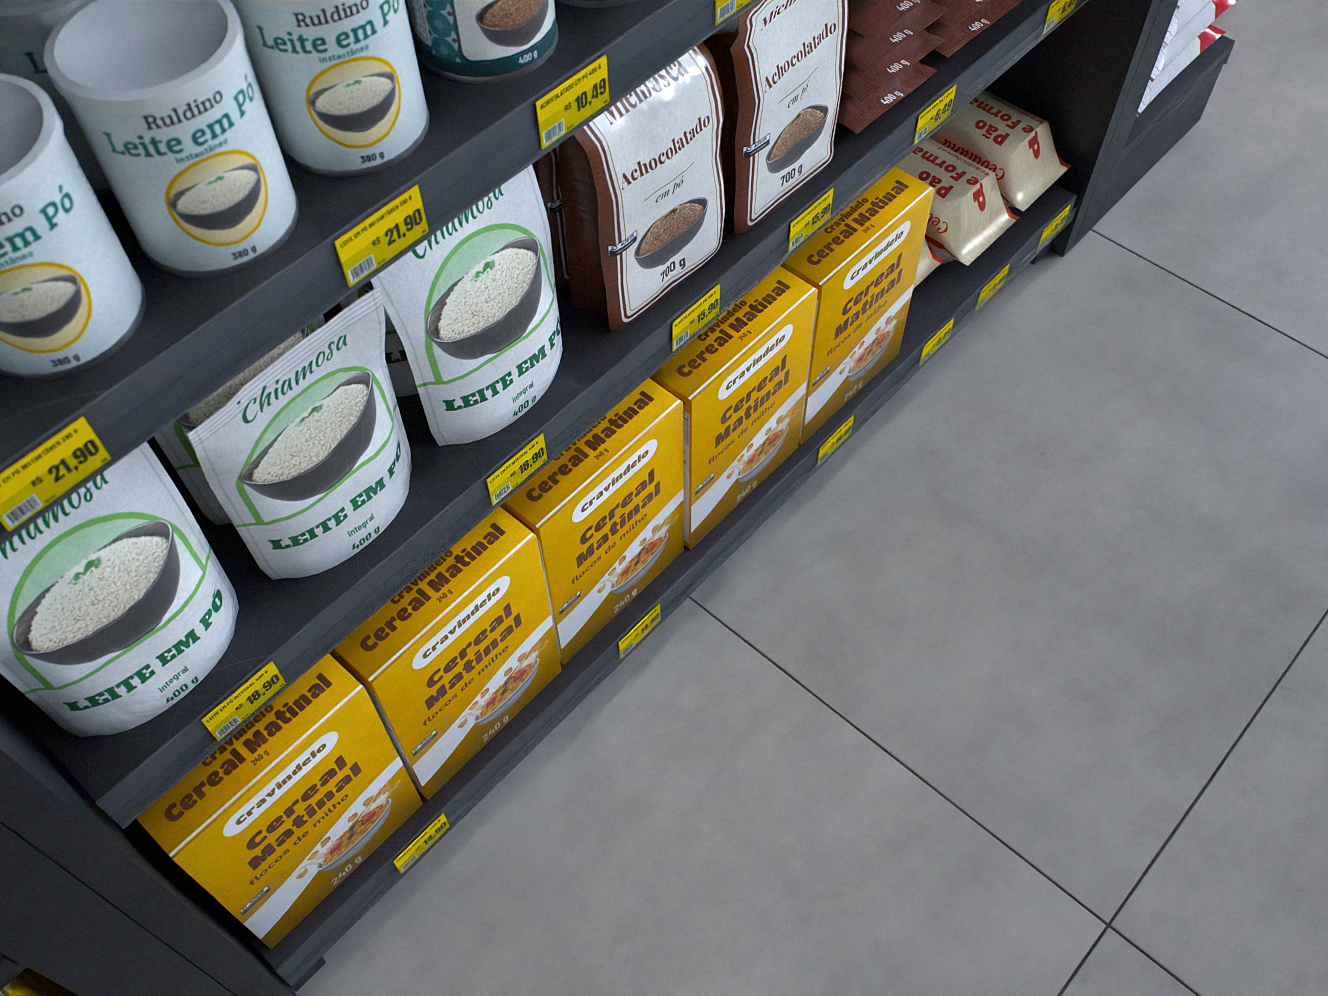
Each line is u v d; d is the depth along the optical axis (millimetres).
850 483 1596
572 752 1400
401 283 901
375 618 1047
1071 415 1649
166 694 901
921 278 1551
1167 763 1379
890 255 1335
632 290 1084
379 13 695
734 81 1036
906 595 1503
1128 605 1490
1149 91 1733
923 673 1446
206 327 701
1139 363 1696
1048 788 1366
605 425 1155
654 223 1052
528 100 802
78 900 823
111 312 676
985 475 1599
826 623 1484
